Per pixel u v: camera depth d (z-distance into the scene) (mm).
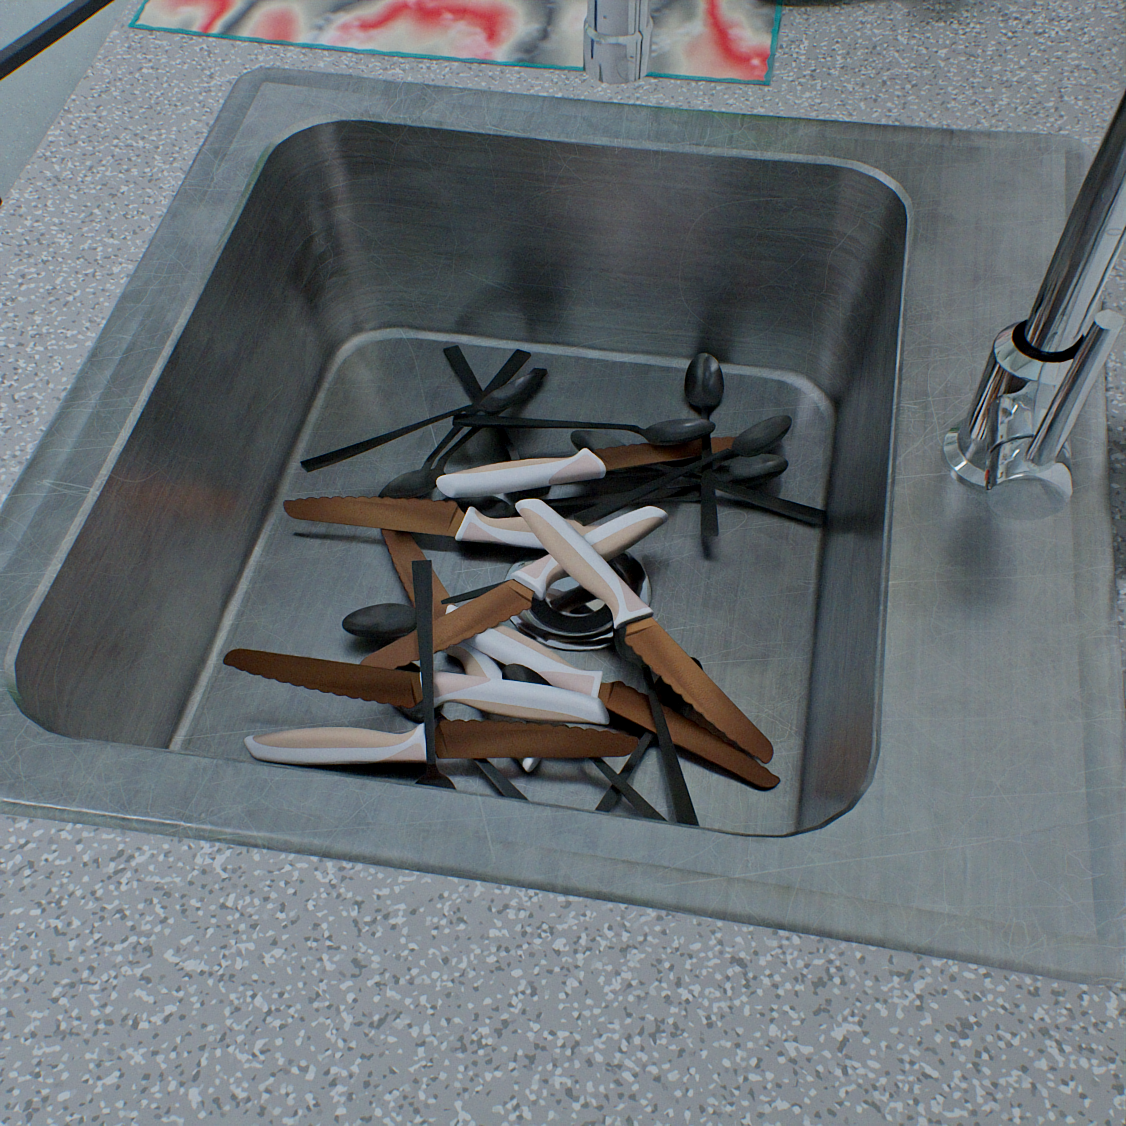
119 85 876
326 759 761
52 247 786
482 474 854
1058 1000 520
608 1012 518
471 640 793
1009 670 605
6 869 557
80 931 541
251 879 552
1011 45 889
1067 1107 498
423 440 922
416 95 865
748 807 753
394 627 827
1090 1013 518
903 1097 500
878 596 638
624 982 525
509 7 925
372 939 536
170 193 814
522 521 850
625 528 831
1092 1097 500
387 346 977
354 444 883
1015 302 746
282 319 879
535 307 949
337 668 767
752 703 793
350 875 552
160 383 727
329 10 924
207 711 795
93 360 726
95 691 694
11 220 799
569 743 754
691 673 786
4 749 588
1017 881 546
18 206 807
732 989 523
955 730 587
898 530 653
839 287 883
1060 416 558
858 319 878
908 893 543
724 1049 510
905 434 690
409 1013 519
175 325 744
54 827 568
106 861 558
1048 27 898
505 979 526
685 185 853
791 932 536
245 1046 513
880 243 836
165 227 790
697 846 555
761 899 540
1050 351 604
